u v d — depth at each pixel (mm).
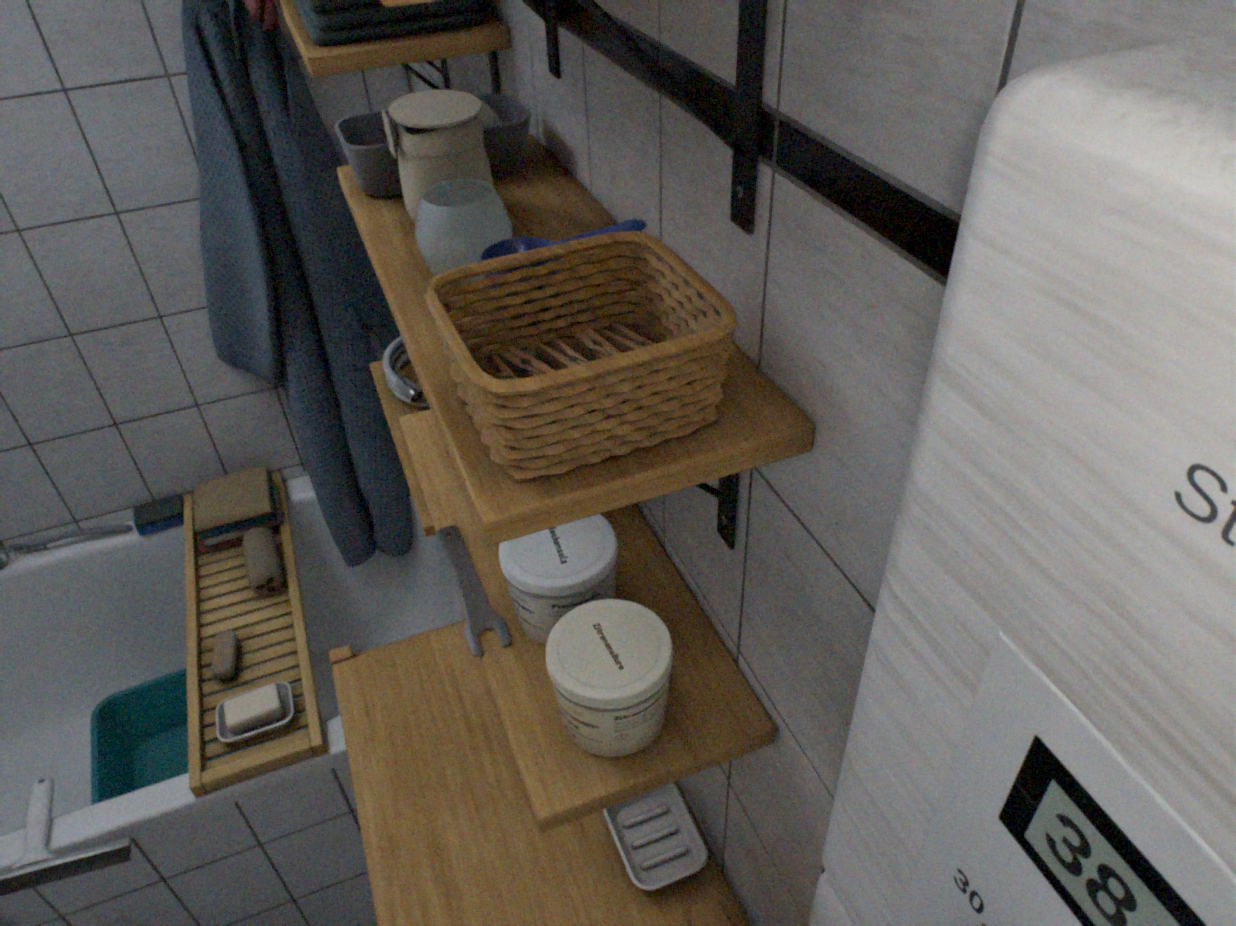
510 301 546
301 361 1653
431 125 655
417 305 635
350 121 814
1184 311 166
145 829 1349
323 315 1636
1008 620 239
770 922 863
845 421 479
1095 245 181
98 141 1448
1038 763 241
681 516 787
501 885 957
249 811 1423
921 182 370
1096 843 227
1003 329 212
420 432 1020
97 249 1542
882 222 402
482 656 766
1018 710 244
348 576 2041
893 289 408
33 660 1887
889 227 398
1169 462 178
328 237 1550
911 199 379
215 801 1371
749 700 720
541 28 790
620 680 637
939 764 294
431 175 682
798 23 422
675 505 794
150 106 1446
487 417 453
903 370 417
